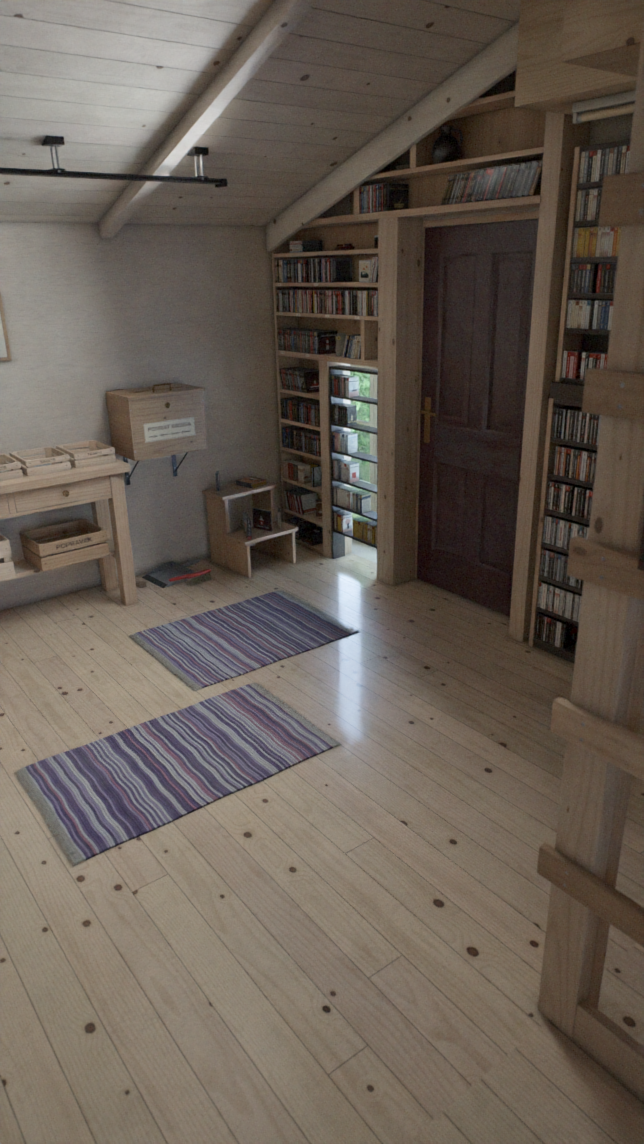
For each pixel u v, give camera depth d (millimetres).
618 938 2083
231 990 1959
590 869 1643
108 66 2660
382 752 2906
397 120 3540
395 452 4139
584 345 3261
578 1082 1720
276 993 1948
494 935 2101
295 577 4575
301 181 4003
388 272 3856
